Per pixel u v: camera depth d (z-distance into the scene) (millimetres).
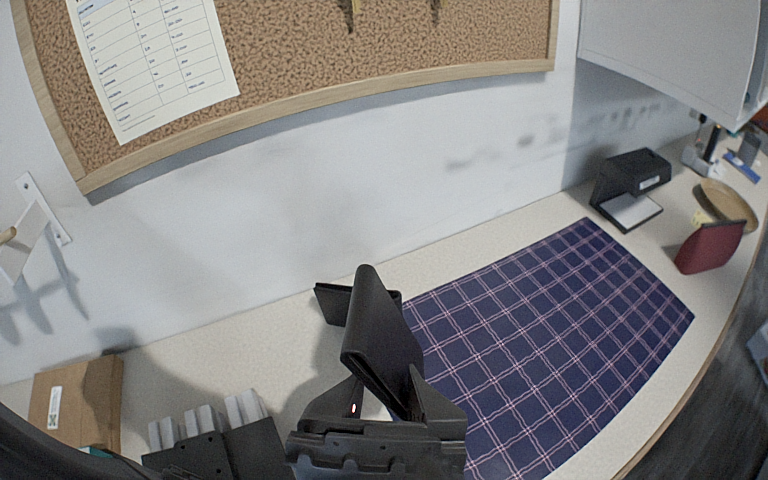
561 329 399
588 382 331
